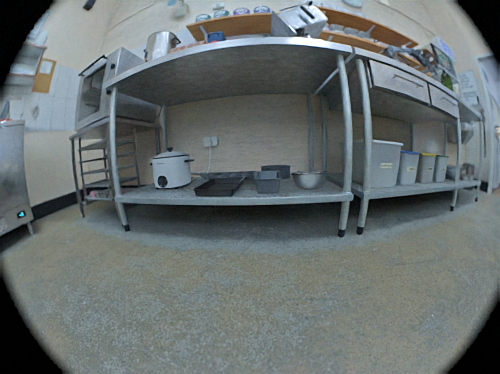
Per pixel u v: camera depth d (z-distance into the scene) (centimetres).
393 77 49.7
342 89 57.8
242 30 102.7
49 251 34.9
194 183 103.4
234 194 74.0
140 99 91.9
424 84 48.2
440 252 36.4
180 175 89.3
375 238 63.3
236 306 37.8
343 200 65.5
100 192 90.8
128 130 107.5
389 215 84.0
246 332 29.1
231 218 101.5
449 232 44.9
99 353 10.6
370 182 64.4
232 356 22.1
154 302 35.0
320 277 46.9
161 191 83.8
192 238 76.5
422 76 46.1
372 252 53.9
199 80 83.4
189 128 129.5
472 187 87.0
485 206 42.9
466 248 27.4
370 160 61.9
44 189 72.3
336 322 28.5
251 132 127.9
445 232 46.7
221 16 89.1
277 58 63.9
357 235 69.3
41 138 63.3
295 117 123.6
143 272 47.4
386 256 48.8
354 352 18.3
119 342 17.3
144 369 13.2
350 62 58.4
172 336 25.1
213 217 103.4
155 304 34.3
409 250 47.1
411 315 20.2
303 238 73.7
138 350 17.6
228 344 25.4
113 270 43.7
